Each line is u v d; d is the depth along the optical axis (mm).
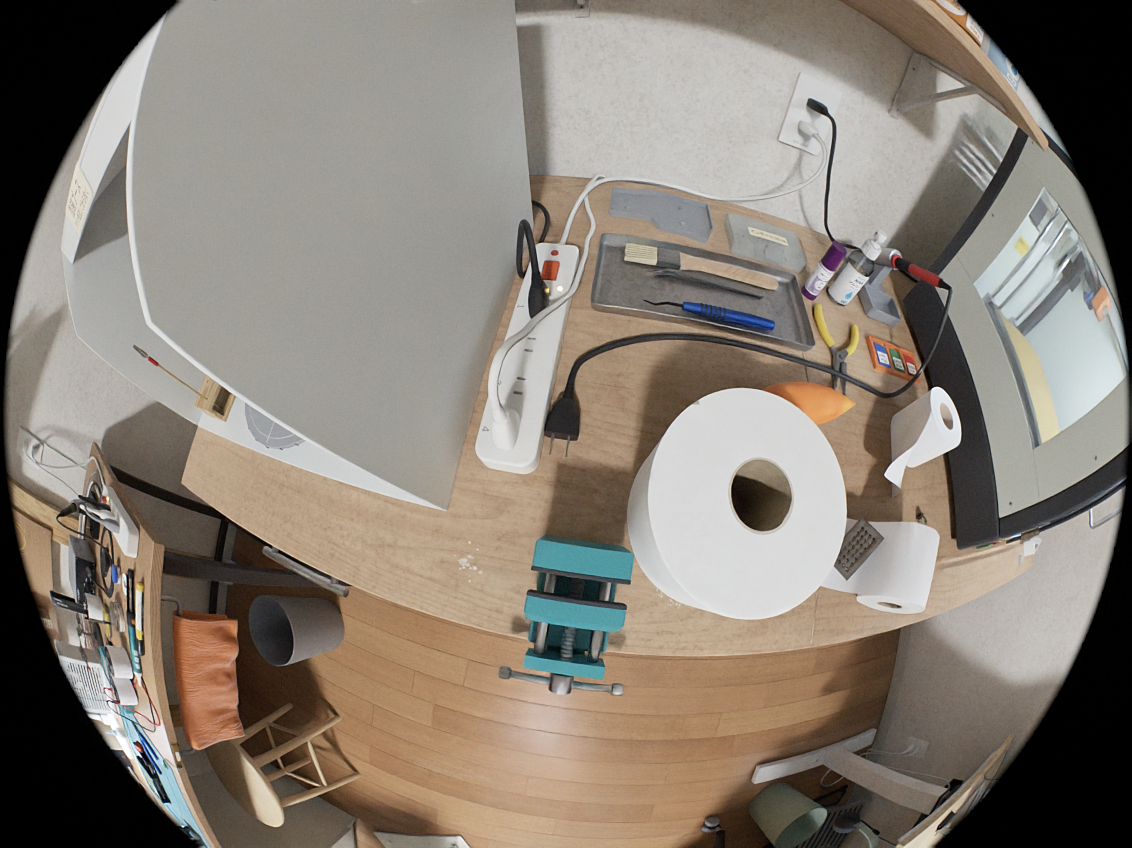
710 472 196
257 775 230
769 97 277
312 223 86
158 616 173
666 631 222
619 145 413
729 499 189
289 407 95
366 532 252
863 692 635
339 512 258
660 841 477
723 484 193
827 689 674
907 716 442
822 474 192
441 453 238
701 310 322
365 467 147
